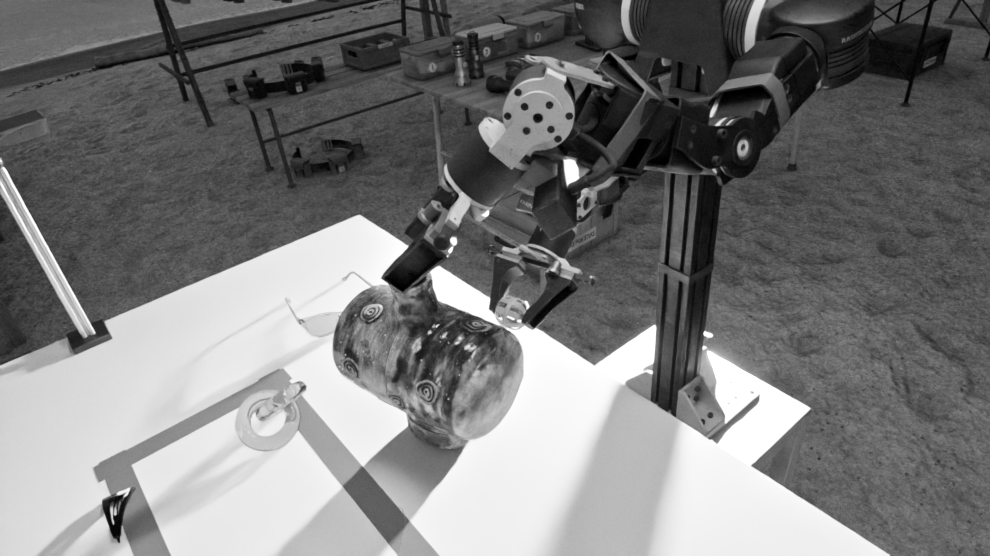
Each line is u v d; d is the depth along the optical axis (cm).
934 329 202.1
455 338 68.7
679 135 56.0
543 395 87.4
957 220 254.7
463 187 53.7
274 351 100.1
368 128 396.1
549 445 80.1
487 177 52.9
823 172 298.6
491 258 258.3
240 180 345.6
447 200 63.2
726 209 276.7
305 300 111.1
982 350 192.4
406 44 345.5
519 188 213.5
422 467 78.8
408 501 74.7
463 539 70.0
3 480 82.0
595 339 211.9
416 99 435.7
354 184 328.9
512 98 49.3
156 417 89.7
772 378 190.3
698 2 75.7
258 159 368.8
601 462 77.2
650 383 118.6
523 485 75.3
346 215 300.7
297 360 97.8
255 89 311.0
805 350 199.2
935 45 394.4
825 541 66.2
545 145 51.0
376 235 128.3
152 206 327.5
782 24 68.5
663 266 102.7
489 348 68.2
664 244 100.8
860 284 224.9
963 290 217.3
